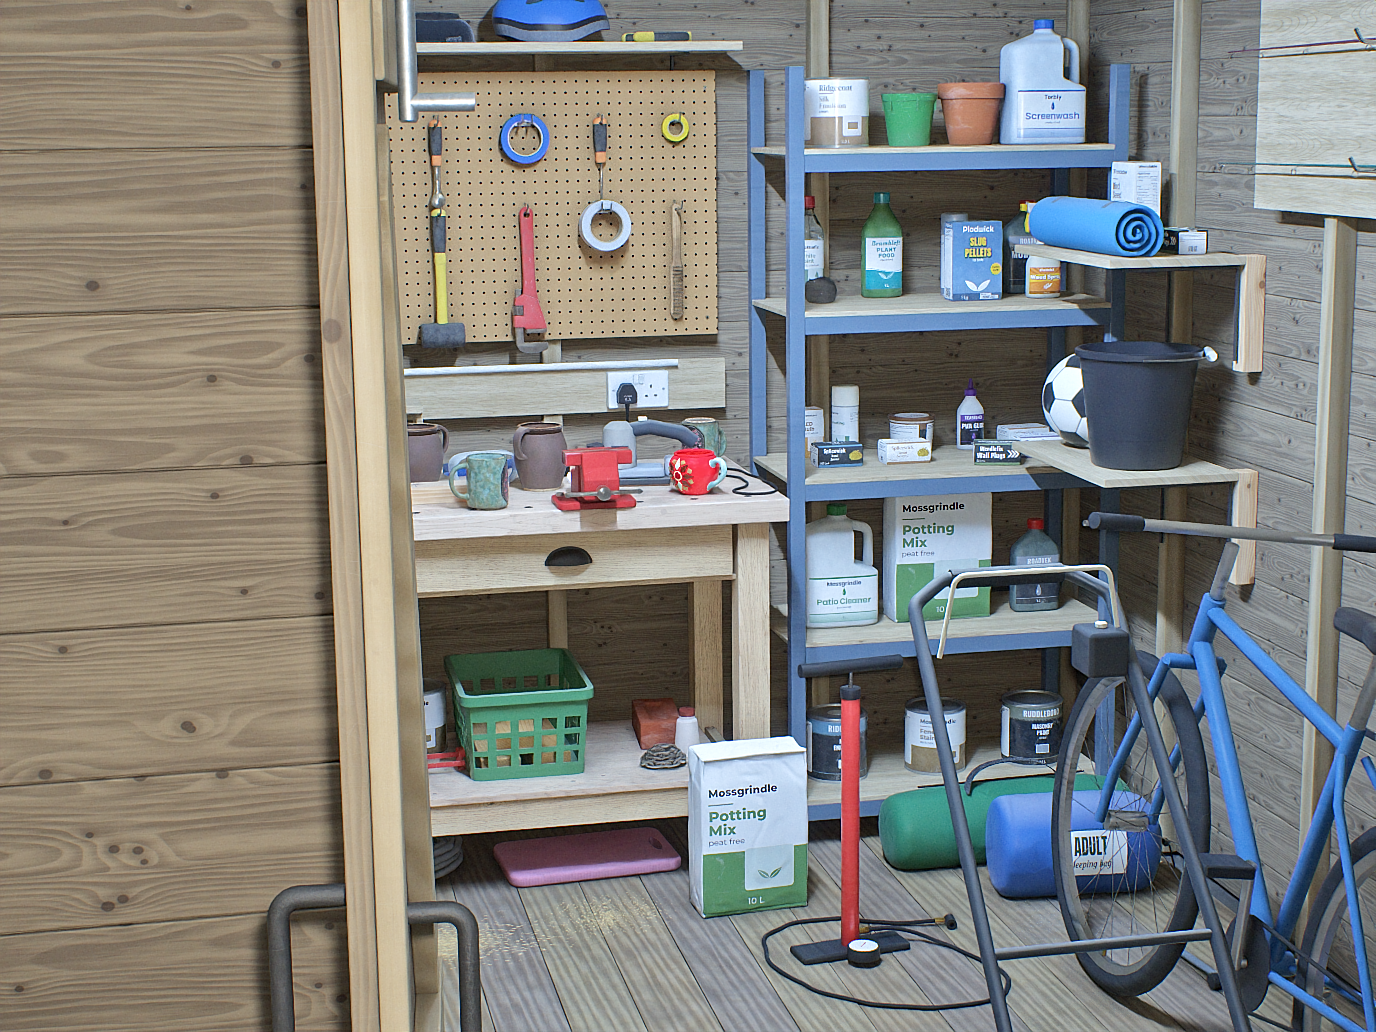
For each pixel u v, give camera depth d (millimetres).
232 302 1620
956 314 4874
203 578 1651
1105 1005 4134
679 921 4589
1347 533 4140
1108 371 4471
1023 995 4183
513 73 4941
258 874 1702
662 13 5057
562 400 5111
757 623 4716
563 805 4719
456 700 4948
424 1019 1602
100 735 1656
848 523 5059
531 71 5019
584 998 4195
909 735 5207
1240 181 4503
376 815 1023
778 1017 4097
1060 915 4597
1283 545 4398
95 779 1665
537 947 4455
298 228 1620
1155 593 5028
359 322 981
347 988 1733
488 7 4970
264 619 1668
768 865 4618
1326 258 4076
